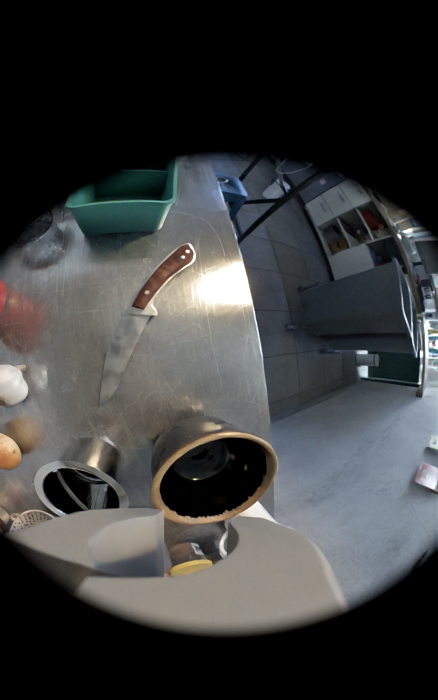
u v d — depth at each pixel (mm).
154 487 104
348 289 800
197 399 201
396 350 822
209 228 157
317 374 1545
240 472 192
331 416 1173
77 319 128
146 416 179
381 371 1724
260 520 69
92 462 114
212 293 182
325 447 828
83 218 69
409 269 664
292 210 1084
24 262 74
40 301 102
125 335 149
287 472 710
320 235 1183
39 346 115
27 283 87
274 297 1190
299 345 1379
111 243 117
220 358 203
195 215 143
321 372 1568
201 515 142
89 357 143
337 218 888
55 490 99
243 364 218
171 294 164
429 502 274
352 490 499
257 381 231
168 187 87
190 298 174
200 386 199
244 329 209
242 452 198
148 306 149
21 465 114
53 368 127
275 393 1354
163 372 179
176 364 183
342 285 847
